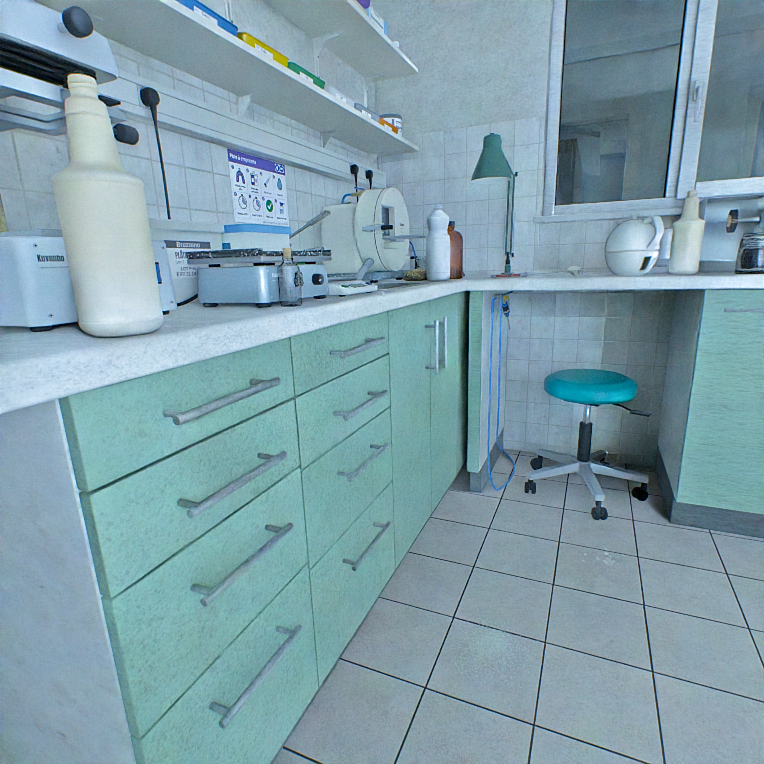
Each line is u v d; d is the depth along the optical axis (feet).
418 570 5.051
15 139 3.028
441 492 5.735
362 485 3.637
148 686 1.904
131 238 1.659
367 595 3.883
